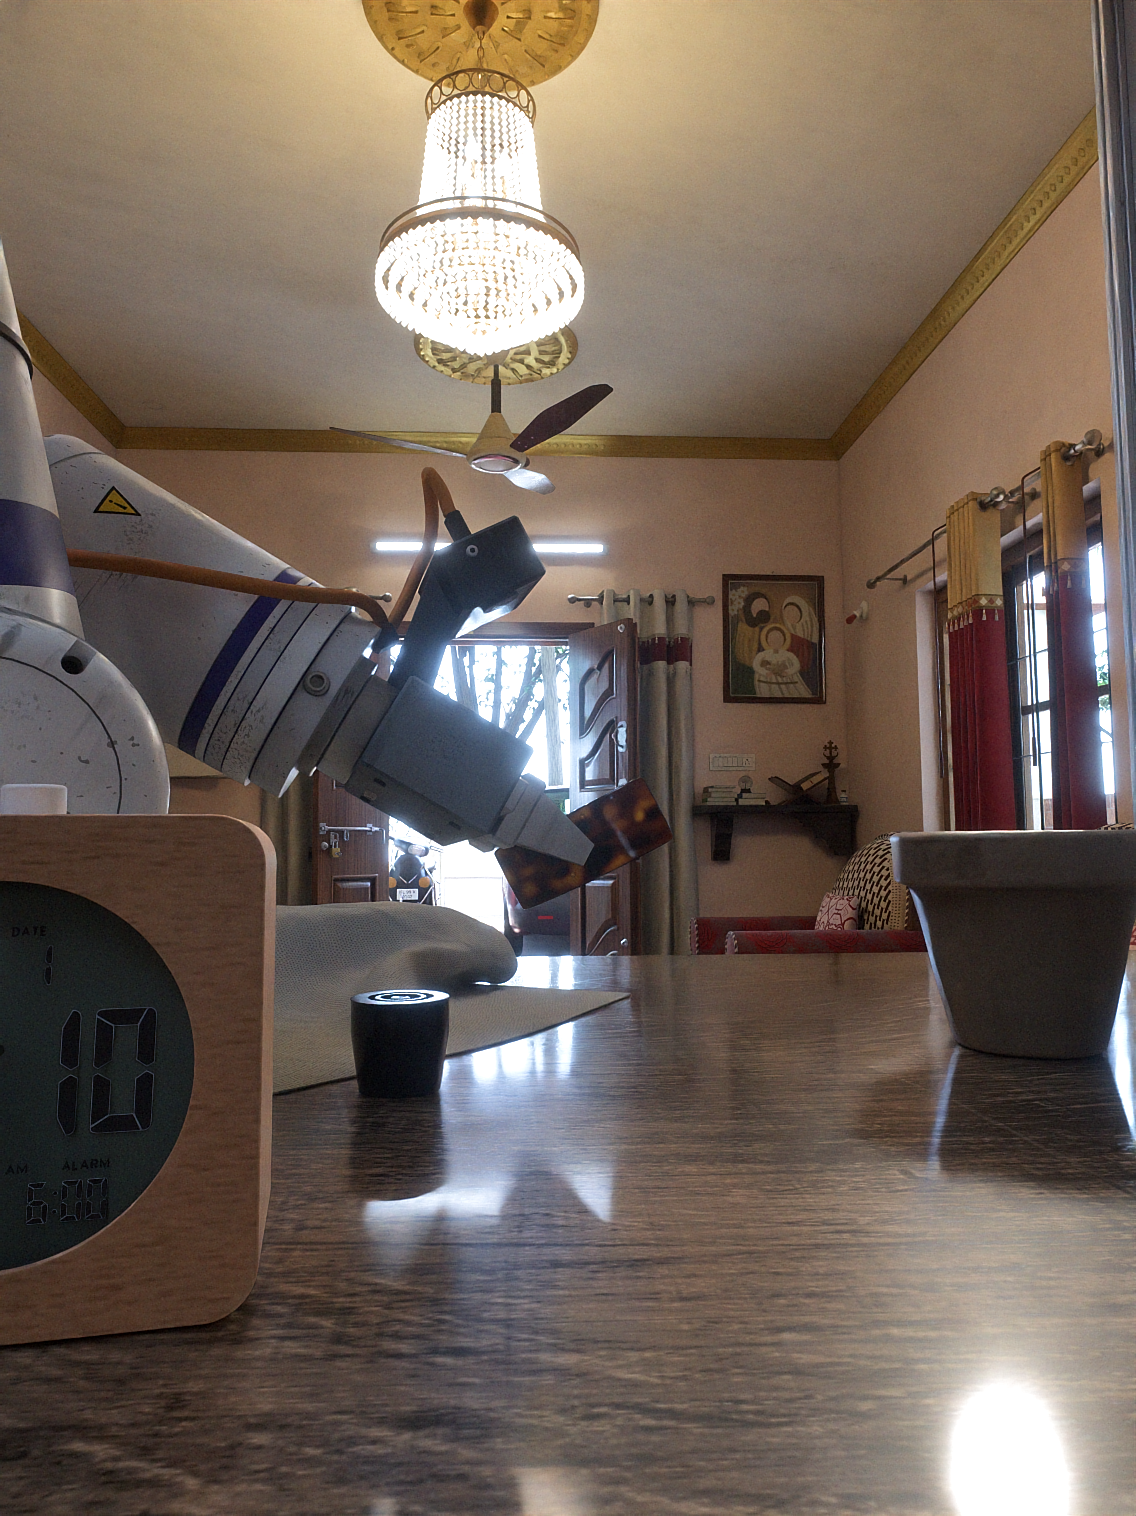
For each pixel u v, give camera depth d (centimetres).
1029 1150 31.5
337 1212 26.5
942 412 418.7
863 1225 25.4
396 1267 23.0
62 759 27.7
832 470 548.7
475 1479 15.3
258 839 21.1
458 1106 37.2
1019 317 355.8
